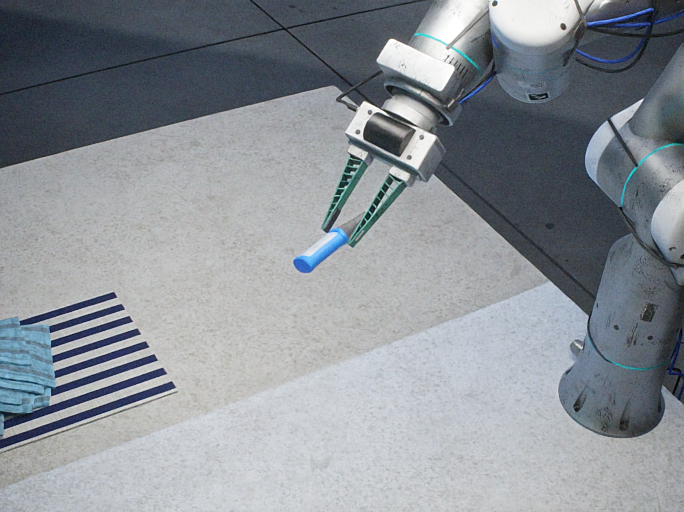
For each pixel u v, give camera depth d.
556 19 1.170
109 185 1.933
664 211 1.318
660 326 1.438
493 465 1.492
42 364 1.549
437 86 1.277
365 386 1.594
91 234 1.822
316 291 1.751
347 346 1.657
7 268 1.738
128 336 1.632
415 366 1.634
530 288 1.795
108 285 1.725
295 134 2.104
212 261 1.790
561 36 1.174
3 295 1.687
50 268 1.746
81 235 1.817
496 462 1.497
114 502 1.394
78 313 1.663
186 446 1.479
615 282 1.435
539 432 1.546
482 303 1.757
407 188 1.991
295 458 1.478
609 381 1.512
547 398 1.600
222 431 1.506
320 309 1.718
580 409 1.561
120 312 1.672
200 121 2.117
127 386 1.552
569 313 1.753
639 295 1.413
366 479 1.458
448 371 1.630
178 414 1.524
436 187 2.000
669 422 1.577
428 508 1.426
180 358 1.610
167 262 1.779
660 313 1.423
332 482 1.450
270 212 1.905
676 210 1.304
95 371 1.570
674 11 1.218
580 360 1.561
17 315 1.654
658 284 1.392
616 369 1.495
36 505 1.379
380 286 1.772
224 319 1.684
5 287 1.702
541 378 1.632
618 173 1.387
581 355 1.559
